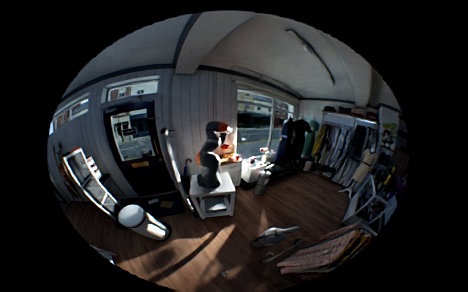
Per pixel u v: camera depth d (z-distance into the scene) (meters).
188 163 1.725
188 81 1.099
